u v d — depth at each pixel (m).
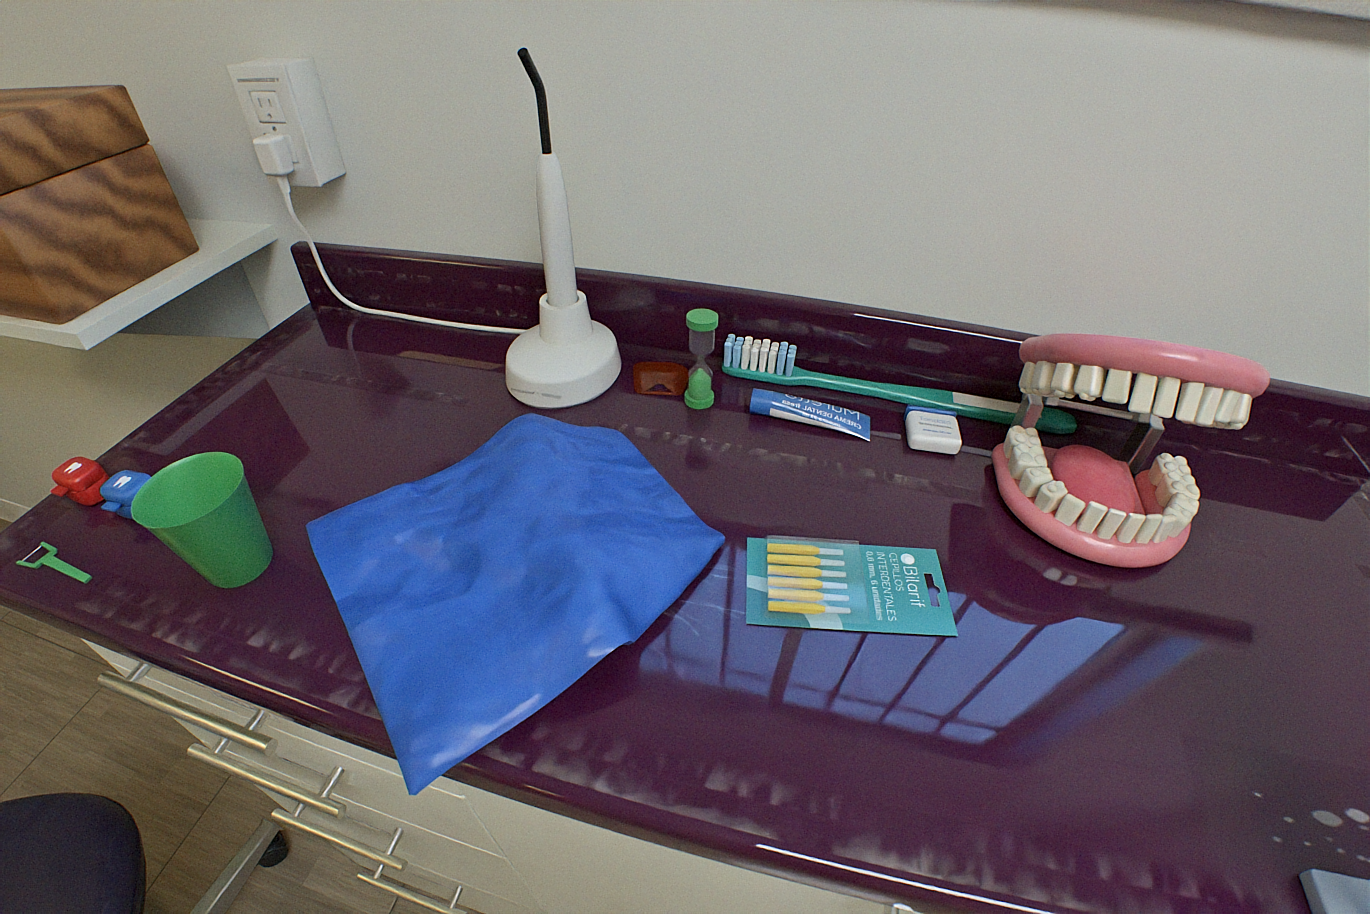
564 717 0.344
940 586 0.410
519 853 0.544
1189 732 0.333
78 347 0.516
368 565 0.411
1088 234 0.478
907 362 0.564
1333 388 0.494
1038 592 0.409
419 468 0.494
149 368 0.946
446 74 0.527
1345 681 0.354
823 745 0.333
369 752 0.451
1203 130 0.407
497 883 0.698
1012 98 0.431
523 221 0.608
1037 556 0.432
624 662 0.370
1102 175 0.447
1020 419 0.502
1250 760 0.319
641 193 0.559
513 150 0.561
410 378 0.587
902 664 0.370
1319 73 0.365
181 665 0.363
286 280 0.741
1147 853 0.286
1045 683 0.359
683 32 0.461
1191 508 0.415
